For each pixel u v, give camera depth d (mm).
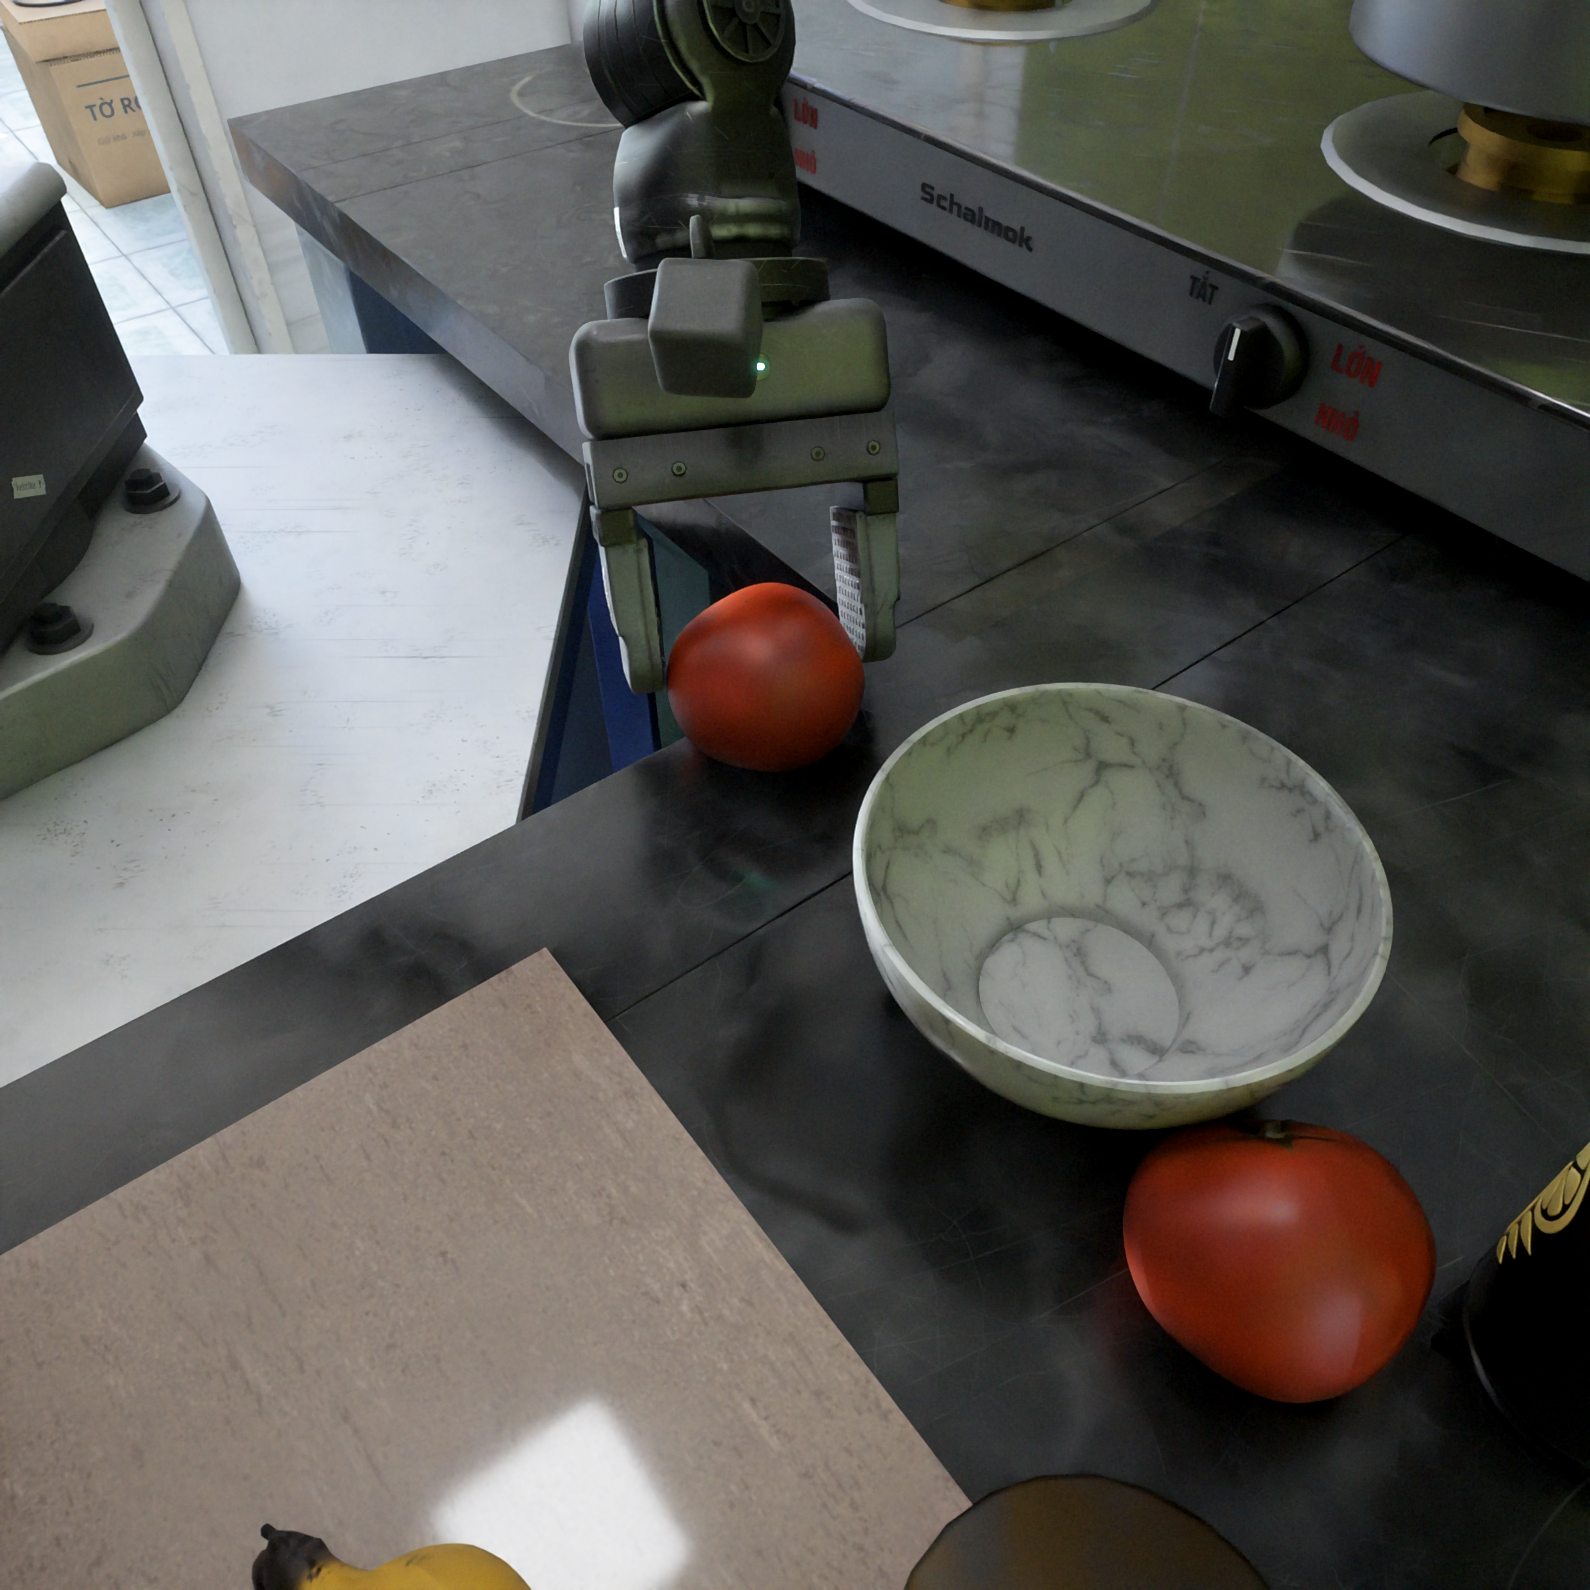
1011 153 590
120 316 2419
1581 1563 262
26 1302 297
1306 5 752
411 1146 325
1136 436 570
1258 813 349
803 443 383
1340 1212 252
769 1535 263
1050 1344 293
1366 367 494
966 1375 288
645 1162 321
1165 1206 270
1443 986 362
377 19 1722
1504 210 537
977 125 615
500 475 671
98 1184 321
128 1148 328
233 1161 322
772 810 410
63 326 523
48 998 440
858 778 420
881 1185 320
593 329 363
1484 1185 320
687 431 378
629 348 365
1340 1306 247
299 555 621
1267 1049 316
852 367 379
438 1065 341
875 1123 332
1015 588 492
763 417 379
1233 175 570
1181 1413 282
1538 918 379
